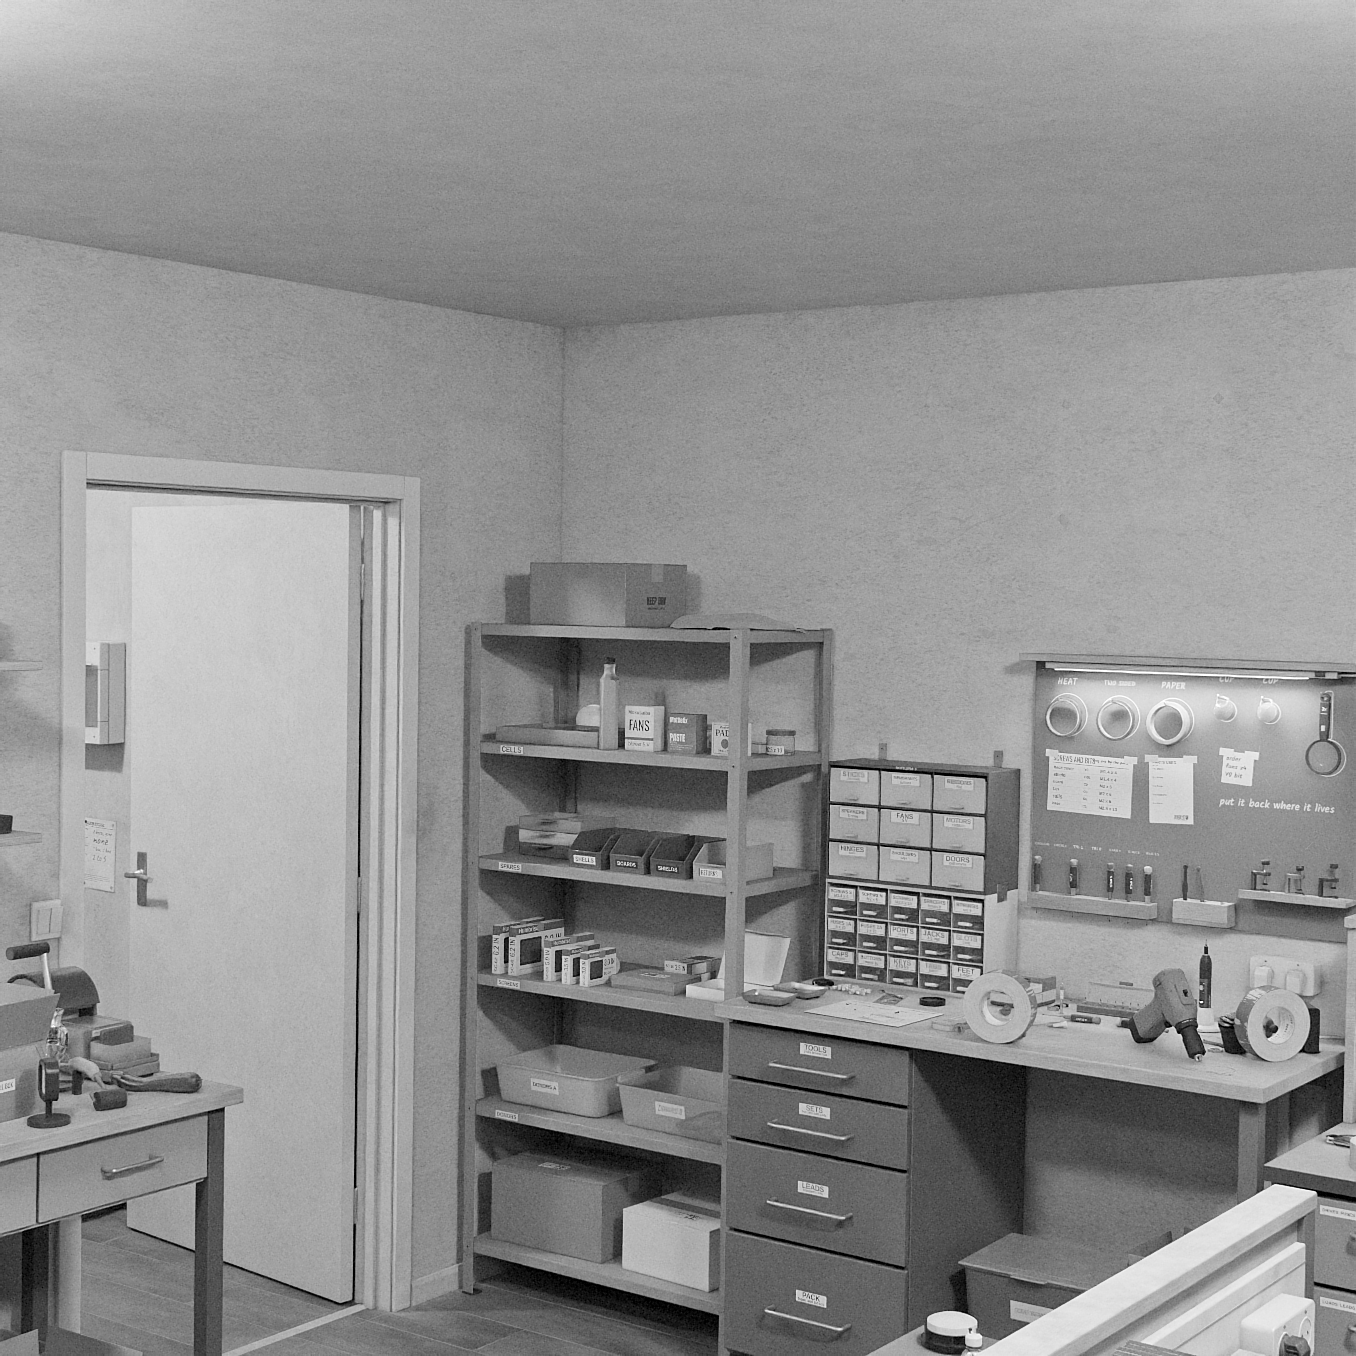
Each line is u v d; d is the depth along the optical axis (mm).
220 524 5823
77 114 3322
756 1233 5032
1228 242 4335
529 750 5488
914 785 5116
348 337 5260
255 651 5731
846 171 3660
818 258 4616
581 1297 5637
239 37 2834
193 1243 5963
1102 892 4998
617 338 5812
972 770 5054
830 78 3001
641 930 5810
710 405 5638
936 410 5246
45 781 4589
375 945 5487
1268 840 4763
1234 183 3720
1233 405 4806
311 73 3025
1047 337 5068
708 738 5496
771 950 5356
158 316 4789
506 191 3895
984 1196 4972
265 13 2713
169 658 5991
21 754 4538
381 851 5484
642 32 2770
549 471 5891
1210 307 4833
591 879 5379
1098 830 5000
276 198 4009
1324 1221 4025
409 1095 5512
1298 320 4717
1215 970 4861
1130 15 2657
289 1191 5674
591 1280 5408
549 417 5883
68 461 4591
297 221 4259
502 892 5797
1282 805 4743
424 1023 5568
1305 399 4711
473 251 4598
